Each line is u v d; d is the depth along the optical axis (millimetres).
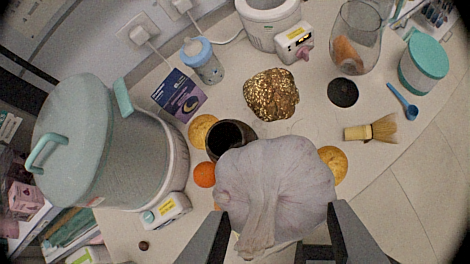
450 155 965
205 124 466
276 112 444
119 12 414
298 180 89
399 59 411
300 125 445
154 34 509
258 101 446
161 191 403
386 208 1052
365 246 60
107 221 514
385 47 429
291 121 452
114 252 484
